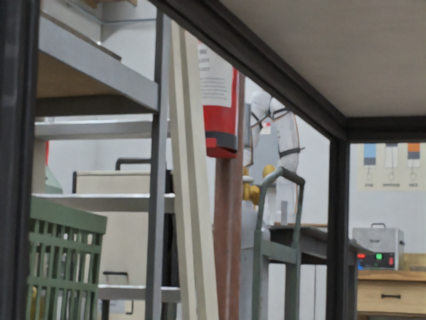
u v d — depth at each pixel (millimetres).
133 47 7525
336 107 1765
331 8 1233
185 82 2336
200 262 2361
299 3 1221
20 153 814
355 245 4469
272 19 1289
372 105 1734
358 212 6767
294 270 3677
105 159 7524
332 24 1296
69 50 1811
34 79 823
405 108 1743
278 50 1429
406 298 6085
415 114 1784
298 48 1413
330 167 1841
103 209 2361
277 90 1512
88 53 1876
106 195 2357
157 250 2138
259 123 4471
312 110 1617
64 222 1944
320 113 1663
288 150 4424
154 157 2187
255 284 3294
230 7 1251
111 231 3609
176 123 2269
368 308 6165
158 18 2215
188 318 2281
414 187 6639
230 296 3093
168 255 3648
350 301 4730
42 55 1924
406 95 1650
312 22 1292
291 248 3619
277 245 3471
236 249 3115
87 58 1872
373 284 6167
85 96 2250
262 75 1399
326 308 1819
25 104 816
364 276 6130
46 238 1895
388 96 1663
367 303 6170
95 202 2365
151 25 7486
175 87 2266
